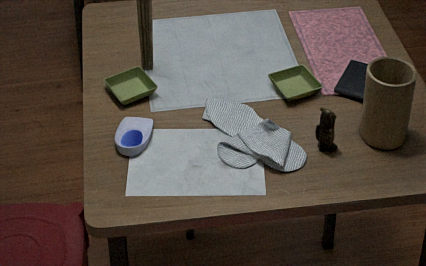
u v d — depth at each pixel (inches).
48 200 99.70
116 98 63.46
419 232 95.39
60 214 69.99
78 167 104.46
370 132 58.25
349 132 60.14
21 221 69.33
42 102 115.30
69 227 68.78
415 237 94.76
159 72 66.14
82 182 102.24
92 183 55.85
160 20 72.45
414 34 129.24
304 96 63.15
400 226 96.17
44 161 105.37
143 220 53.08
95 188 55.46
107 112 62.07
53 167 104.46
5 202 99.42
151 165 57.28
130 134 59.50
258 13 73.37
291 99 62.50
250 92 63.98
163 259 92.20
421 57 124.12
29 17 133.46
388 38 70.19
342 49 68.55
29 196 100.25
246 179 56.14
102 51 68.64
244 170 56.86
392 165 57.26
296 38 70.17
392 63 58.26
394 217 97.34
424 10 135.08
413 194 54.96
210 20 72.40
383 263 91.65
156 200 54.54
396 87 55.44
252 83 64.93
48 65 122.53
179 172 56.71
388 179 56.13
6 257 66.12
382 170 56.85
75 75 120.47
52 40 127.97
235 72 66.12
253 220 54.11
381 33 70.82
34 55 124.67
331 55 67.84
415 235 95.01
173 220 53.11
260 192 55.12
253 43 69.41
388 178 56.21
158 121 61.19
